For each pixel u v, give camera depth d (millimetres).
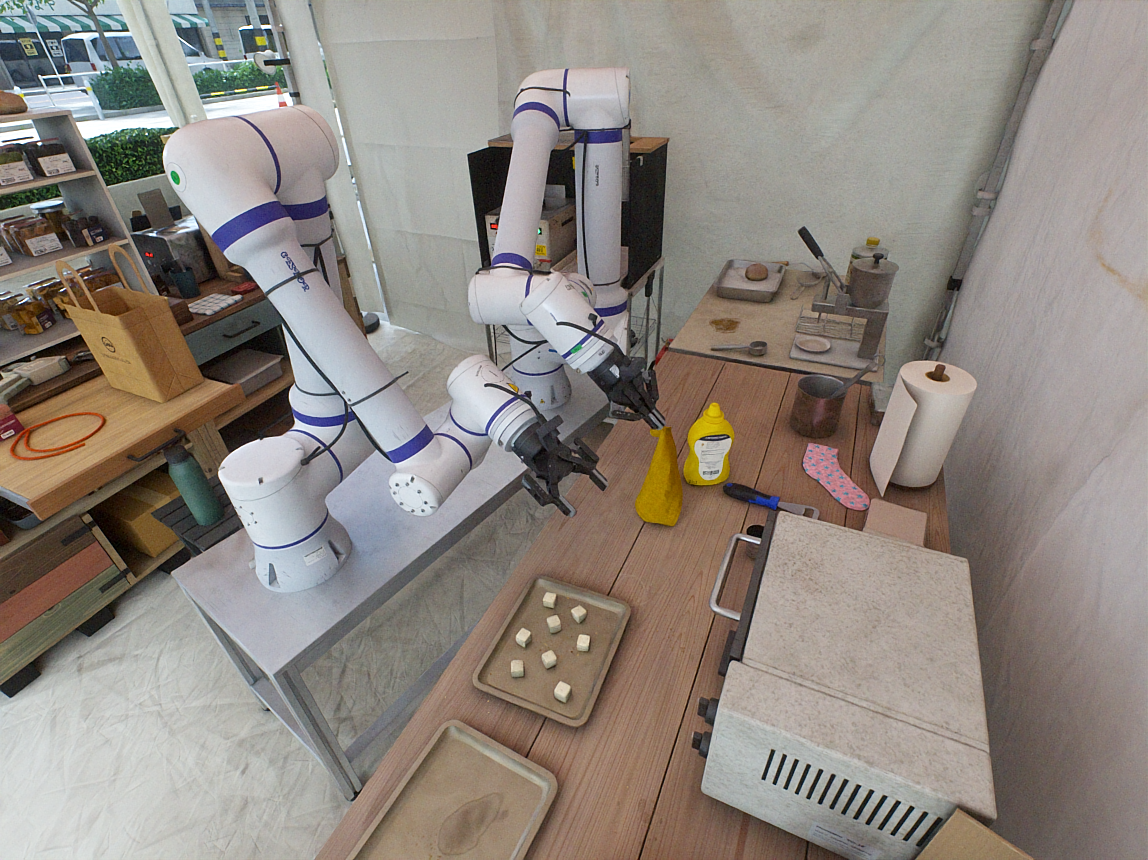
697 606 985
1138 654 682
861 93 1951
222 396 1554
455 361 3210
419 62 2605
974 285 1895
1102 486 820
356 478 1512
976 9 1709
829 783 597
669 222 2417
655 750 795
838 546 788
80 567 1717
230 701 1617
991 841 507
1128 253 901
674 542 1107
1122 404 838
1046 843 747
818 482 1232
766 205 2265
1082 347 990
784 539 802
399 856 701
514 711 847
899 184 2010
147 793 1427
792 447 1334
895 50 1854
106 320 1413
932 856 568
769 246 2321
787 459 1299
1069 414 991
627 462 1312
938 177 1952
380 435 963
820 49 1940
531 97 1296
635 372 975
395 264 3324
